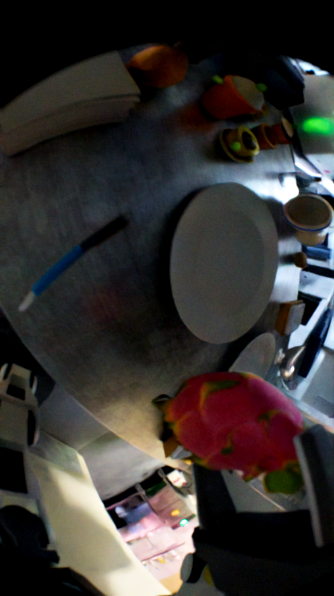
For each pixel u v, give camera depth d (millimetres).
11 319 104
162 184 147
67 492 600
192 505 1869
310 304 1474
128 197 134
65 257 117
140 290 184
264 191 246
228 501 84
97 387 189
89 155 89
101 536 427
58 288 128
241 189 195
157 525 1391
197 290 227
